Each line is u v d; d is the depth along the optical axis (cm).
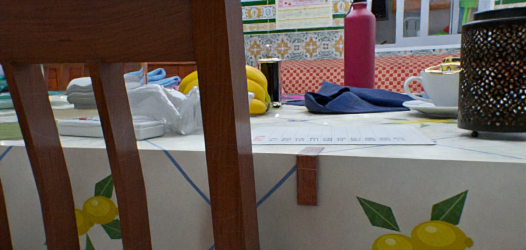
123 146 44.3
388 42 715.3
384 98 91.4
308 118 79.6
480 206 43.1
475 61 53.6
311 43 468.5
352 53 118.2
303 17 467.1
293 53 475.4
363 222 46.7
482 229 43.2
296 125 70.9
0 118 91.4
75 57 41.9
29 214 59.1
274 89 96.4
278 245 49.9
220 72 39.5
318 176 47.7
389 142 52.9
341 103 87.0
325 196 47.6
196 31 39.2
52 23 42.1
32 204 58.8
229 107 40.0
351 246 47.4
